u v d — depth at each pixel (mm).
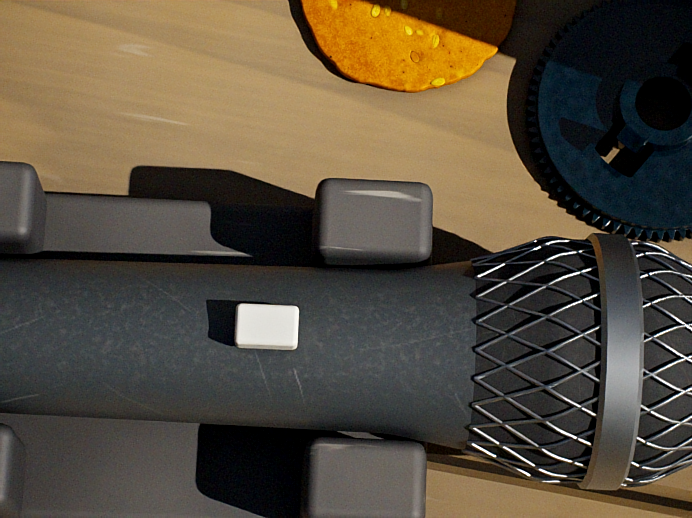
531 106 430
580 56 431
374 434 395
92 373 367
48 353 366
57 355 366
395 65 431
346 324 368
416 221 384
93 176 425
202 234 404
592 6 437
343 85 433
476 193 428
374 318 368
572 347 360
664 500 420
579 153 425
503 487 412
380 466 372
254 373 367
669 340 361
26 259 380
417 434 376
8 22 433
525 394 362
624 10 434
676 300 366
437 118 432
